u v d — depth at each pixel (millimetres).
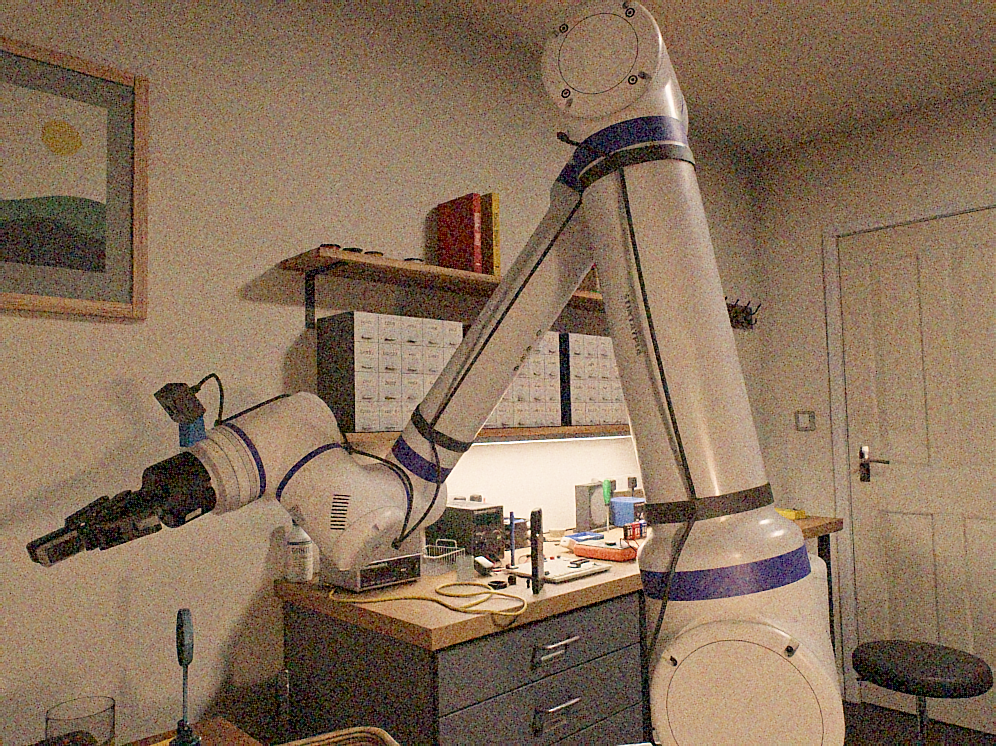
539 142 2444
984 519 2774
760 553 630
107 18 1529
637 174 695
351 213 1916
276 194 1771
